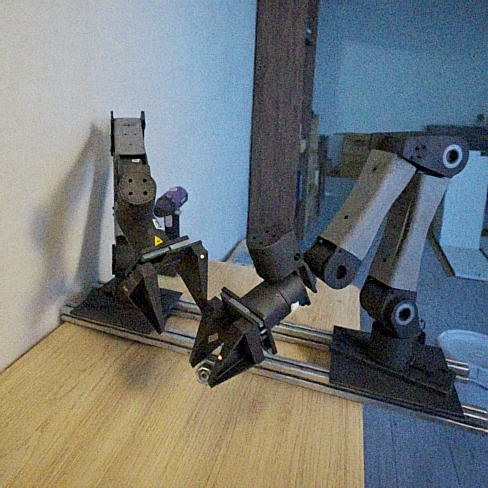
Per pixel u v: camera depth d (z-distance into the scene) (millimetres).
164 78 1429
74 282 1029
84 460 611
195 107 1733
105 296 989
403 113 6483
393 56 6434
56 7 894
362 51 6593
